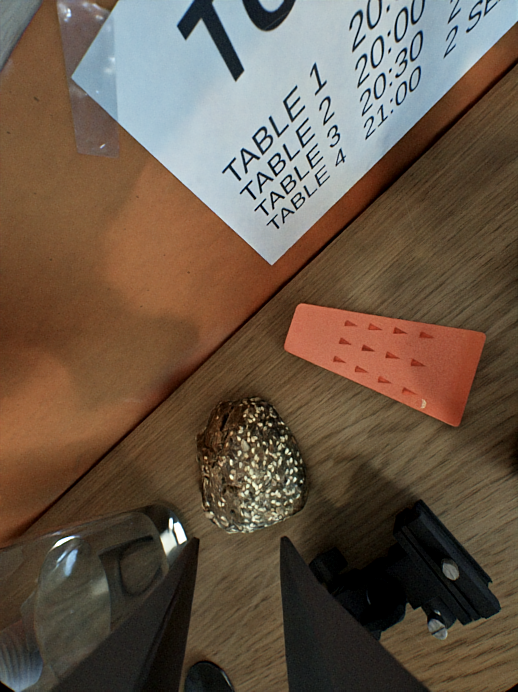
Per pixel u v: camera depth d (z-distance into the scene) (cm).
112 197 13.9
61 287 15.9
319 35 13.5
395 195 24.8
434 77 19.3
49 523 37.4
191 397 30.7
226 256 21.3
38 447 26.6
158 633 6.1
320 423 24.1
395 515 20.4
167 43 10.9
